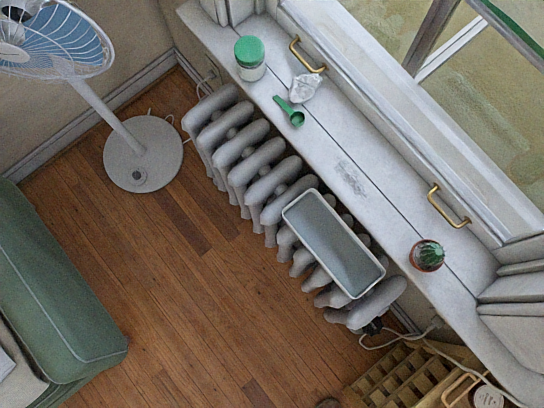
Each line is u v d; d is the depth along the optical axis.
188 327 1.719
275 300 1.731
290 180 1.287
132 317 1.731
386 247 0.980
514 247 0.875
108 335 1.411
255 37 0.981
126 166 1.821
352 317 1.107
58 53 0.939
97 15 1.437
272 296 1.735
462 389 1.004
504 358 0.927
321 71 1.035
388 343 1.679
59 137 1.791
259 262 1.762
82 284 1.517
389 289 1.109
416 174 1.009
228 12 1.050
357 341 1.694
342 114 1.041
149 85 1.903
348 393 1.556
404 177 1.008
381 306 1.104
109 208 1.818
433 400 1.036
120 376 1.688
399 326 1.694
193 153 1.856
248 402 1.660
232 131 1.221
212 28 1.093
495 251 0.950
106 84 1.744
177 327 1.719
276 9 1.052
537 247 0.808
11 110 1.513
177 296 1.743
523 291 0.783
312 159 1.022
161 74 1.908
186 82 1.921
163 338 1.712
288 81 1.061
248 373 1.680
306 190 1.113
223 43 1.085
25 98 1.513
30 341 1.153
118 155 1.834
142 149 1.788
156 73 1.878
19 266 1.216
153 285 1.753
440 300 0.953
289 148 1.422
